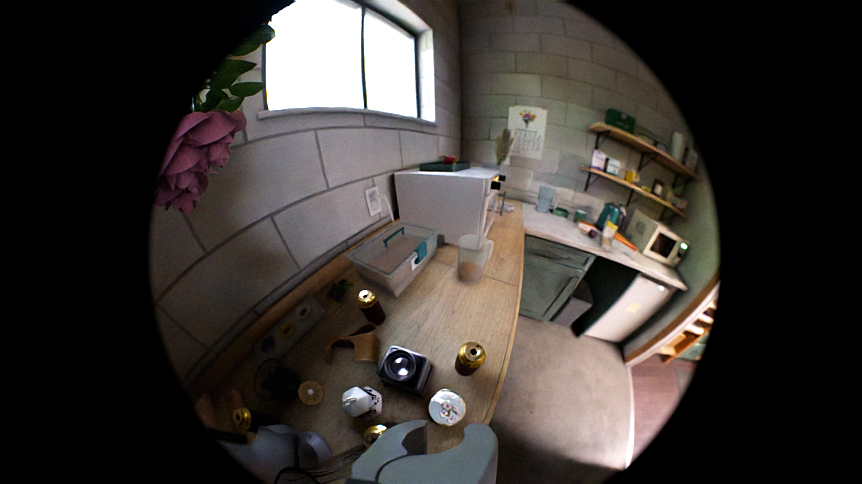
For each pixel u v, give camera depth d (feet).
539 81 1.979
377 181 1.941
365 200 1.871
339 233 1.667
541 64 1.651
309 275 1.408
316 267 1.489
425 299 1.459
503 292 1.483
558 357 3.001
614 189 2.381
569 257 2.424
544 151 2.991
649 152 1.171
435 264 1.877
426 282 1.641
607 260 2.934
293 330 1.056
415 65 1.839
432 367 0.908
